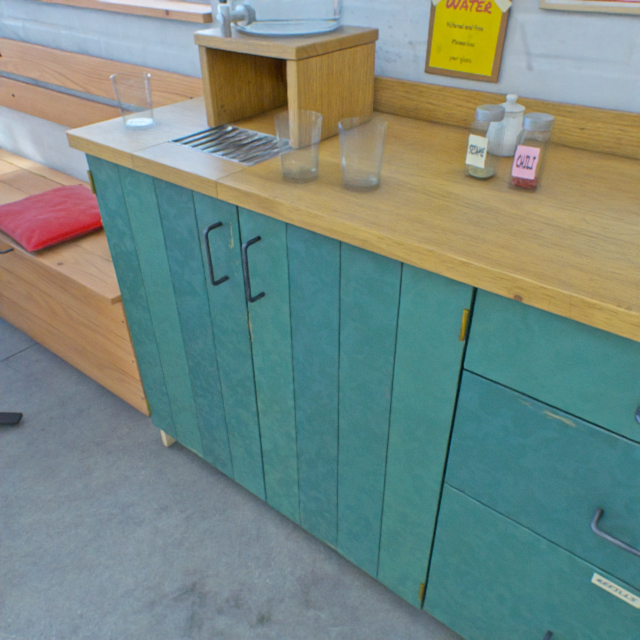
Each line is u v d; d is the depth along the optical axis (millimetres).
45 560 1383
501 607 997
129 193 1135
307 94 1002
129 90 1739
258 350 1105
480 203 832
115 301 1520
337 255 854
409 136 1097
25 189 2131
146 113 1242
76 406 1821
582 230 755
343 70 1057
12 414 1755
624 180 898
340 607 1280
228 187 905
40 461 1636
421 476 970
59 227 1740
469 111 1116
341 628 1242
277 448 1234
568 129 1020
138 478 1581
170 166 975
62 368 1978
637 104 956
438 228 765
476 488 898
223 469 1455
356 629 1240
